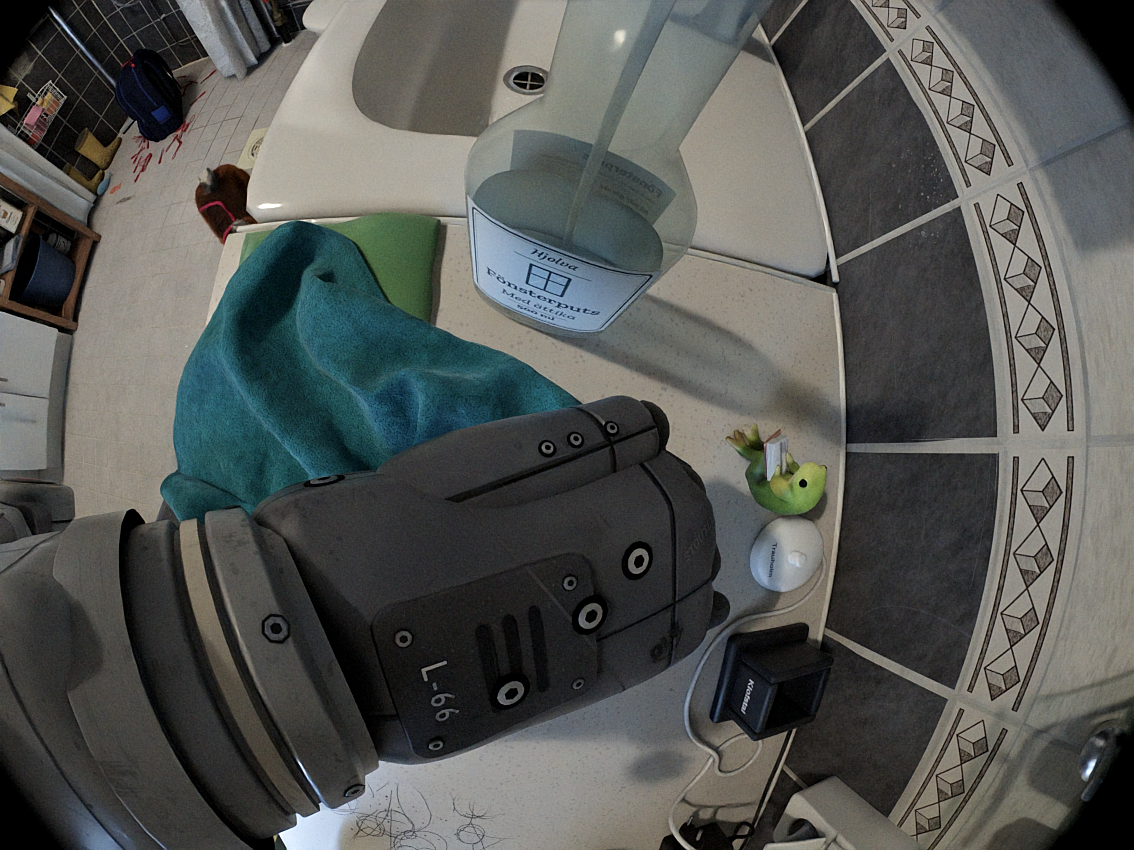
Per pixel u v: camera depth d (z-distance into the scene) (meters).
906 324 0.203
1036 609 0.088
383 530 0.060
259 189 0.197
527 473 0.075
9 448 0.462
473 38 0.366
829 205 0.265
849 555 0.245
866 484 0.238
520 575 0.065
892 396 0.218
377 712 0.051
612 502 0.080
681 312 0.242
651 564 0.080
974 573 0.137
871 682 0.192
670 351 0.240
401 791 0.196
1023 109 0.066
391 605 0.053
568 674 0.069
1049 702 0.056
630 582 0.077
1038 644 0.079
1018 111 0.070
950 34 0.086
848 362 0.262
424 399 0.179
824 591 0.254
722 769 0.235
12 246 0.350
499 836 0.204
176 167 0.902
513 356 0.224
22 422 0.532
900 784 0.128
